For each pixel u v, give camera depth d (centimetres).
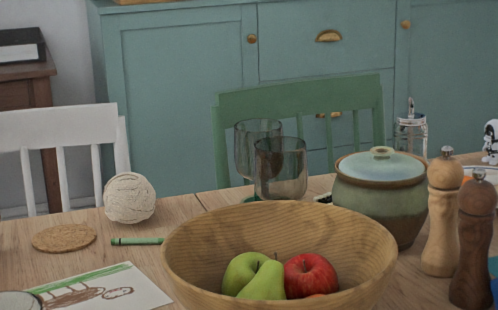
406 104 291.8
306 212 103.9
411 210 108.6
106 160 290.3
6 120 147.1
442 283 104.1
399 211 108.0
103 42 252.0
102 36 252.3
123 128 152.2
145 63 258.0
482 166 141.0
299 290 92.7
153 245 118.7
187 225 98.8
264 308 79.1
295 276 93.2
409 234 111.2
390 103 289.6
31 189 150.8
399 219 108.6
